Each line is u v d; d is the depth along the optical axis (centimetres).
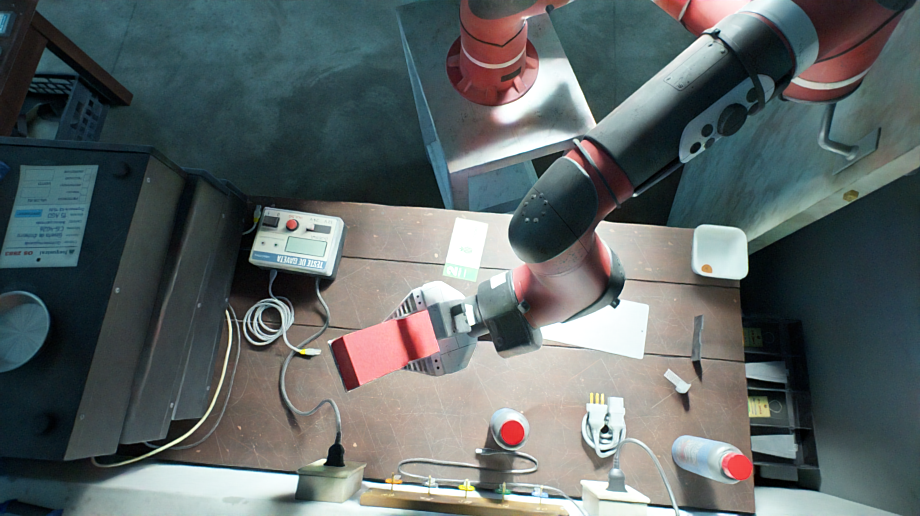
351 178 189.4
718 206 134.3
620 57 205.1
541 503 72.6
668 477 84.1
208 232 81.5
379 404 87.5
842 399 114.9
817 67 54.9
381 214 97.8
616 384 88.5
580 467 84.5
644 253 95.5
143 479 72.4
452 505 67.6
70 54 169.3
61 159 69.0
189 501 66.2
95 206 66.9
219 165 190.9
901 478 97.5
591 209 46.6
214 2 213.1
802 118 103.5
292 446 85.5
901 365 99.5
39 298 61.1
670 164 47.1
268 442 85.7
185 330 78.0
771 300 146.5
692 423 86.6
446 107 106.5
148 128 195.6
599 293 56.2
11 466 73.5
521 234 49.3
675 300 92.8
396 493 70.9
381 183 188.8
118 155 69.1
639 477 84.1
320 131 195.2
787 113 112.1
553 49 110.8
